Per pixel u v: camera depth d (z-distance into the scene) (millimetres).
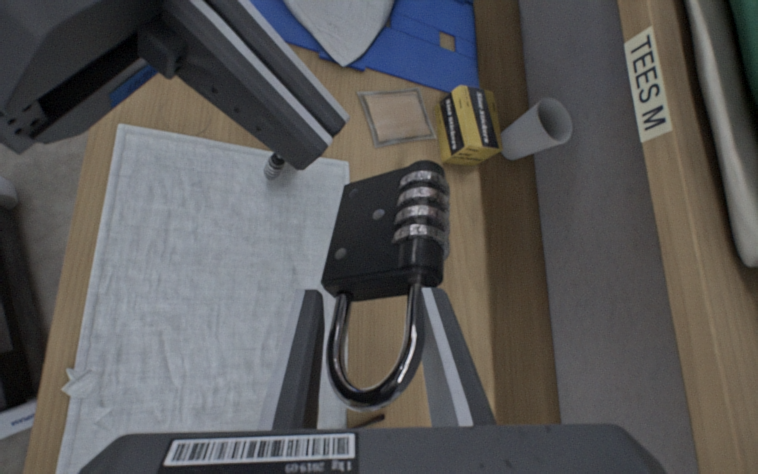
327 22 607
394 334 558
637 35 252
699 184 226
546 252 732
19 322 823
